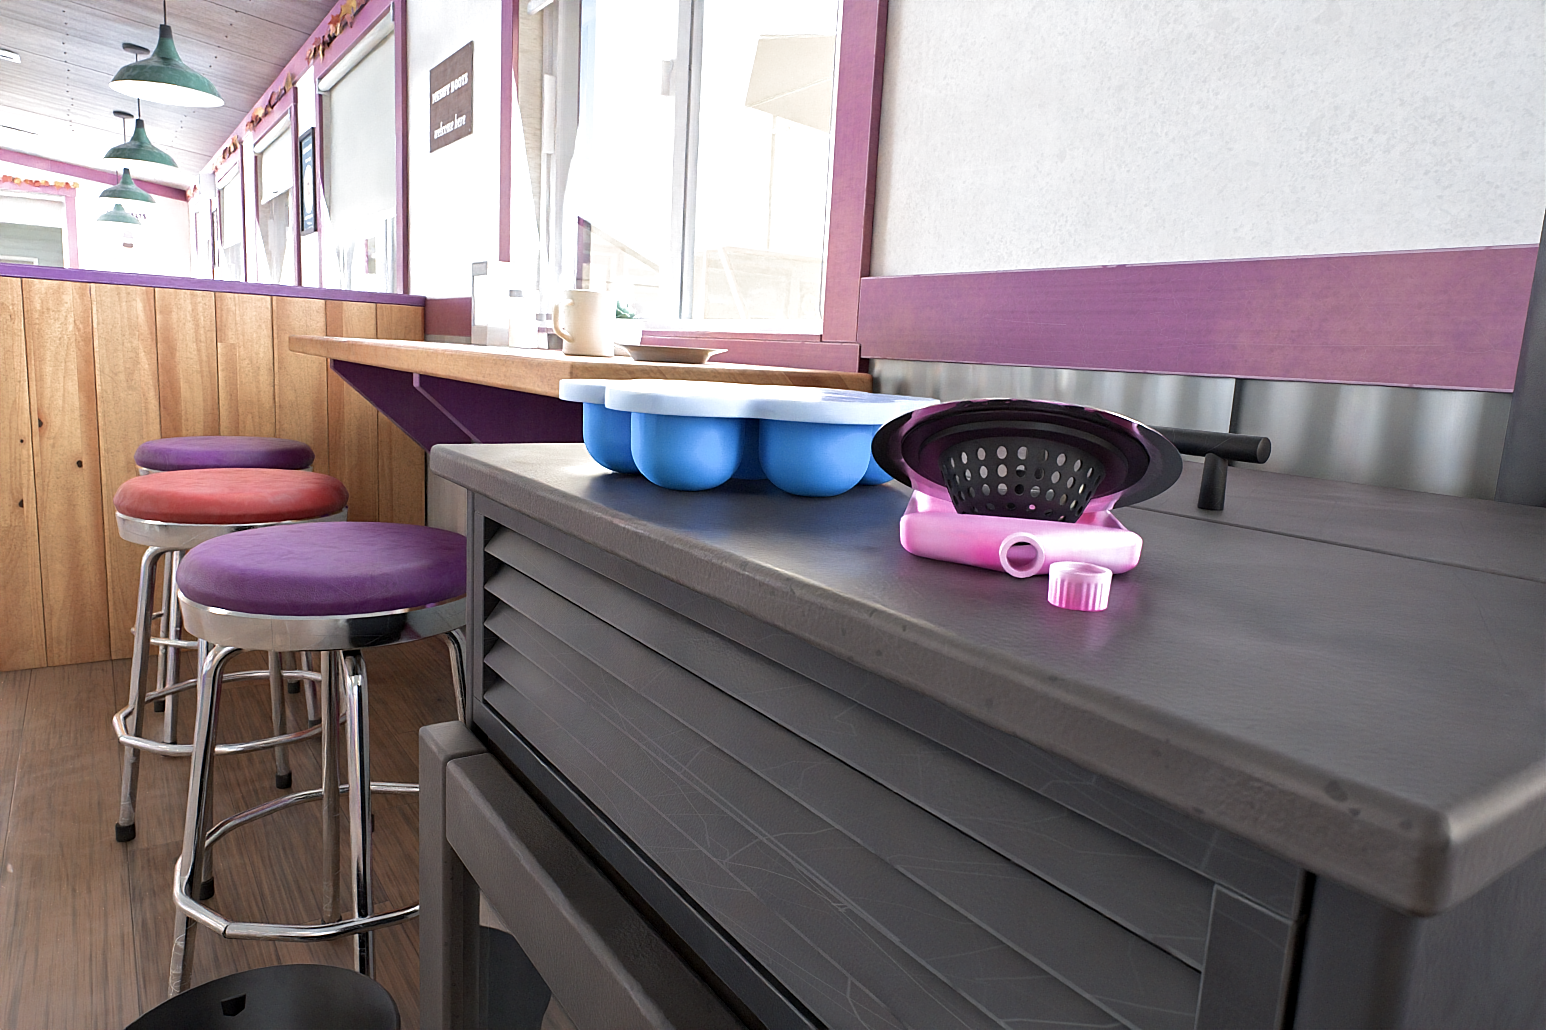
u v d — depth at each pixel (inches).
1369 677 9.16
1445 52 30.44
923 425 13.88
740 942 14.89
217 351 108.64
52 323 99.88
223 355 109.00
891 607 10.77
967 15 46.55
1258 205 35.50
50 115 275.04
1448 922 7.54
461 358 54.53
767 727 14.65
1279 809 7.06
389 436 120.58
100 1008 53.32
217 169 291.59
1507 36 29.11
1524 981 8.97
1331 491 25.07
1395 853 6.43
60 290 99.81
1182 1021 8.90
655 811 17.82
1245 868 8.12
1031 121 43.74
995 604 11.17
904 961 12.29
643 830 17.73
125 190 256.15
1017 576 12.36
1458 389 30.02
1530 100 28.73
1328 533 17.93
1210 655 9.60
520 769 22.42
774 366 59.59
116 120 268.48
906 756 11.92
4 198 350.85
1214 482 20.08
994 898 10.76
